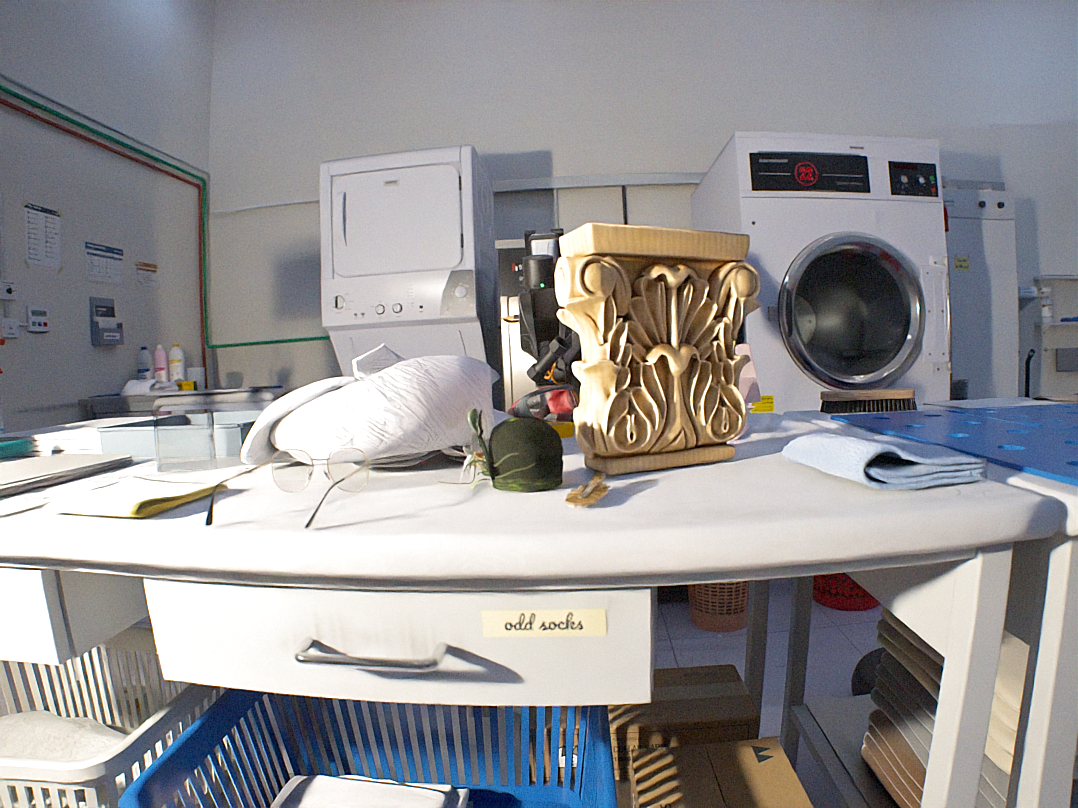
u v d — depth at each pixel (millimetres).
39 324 2334
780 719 1431
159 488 563
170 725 780
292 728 932
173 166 3294
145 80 3006
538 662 471
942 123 3456
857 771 912
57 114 2366
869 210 2333
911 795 775
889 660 899
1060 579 432
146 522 466
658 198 3616
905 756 800
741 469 616
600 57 3551
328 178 2471
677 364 614
